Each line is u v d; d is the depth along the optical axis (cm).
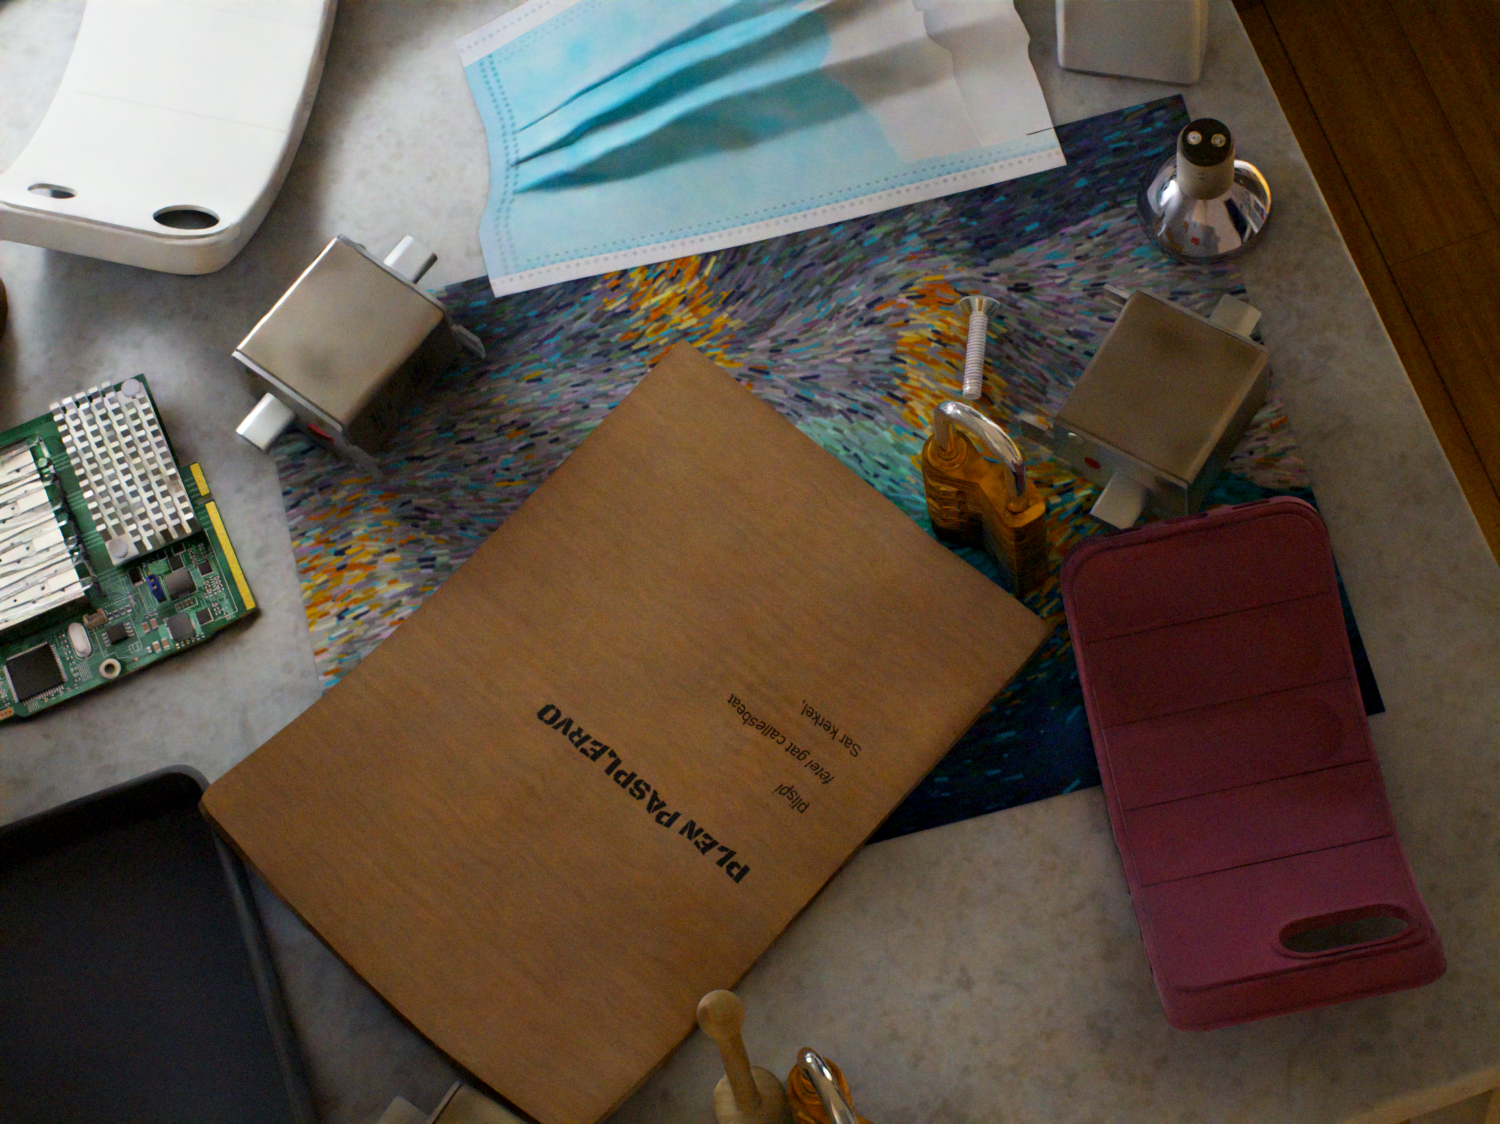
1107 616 104.8
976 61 115.7
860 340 112.3
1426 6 213.7
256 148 115.9
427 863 105.9
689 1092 103.6
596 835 106.3
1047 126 114.6
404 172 116.4
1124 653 105.0
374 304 111.2
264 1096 104.5
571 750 107.5
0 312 115.2
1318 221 112.4
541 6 118.0
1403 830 104.4
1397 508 108.4
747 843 105.8
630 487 110.7
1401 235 208.0
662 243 114.3
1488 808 104.4
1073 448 108.2
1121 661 105.0
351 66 118.2
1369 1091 101.6
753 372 112.3
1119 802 104.4
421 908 105.2
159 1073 105.1
